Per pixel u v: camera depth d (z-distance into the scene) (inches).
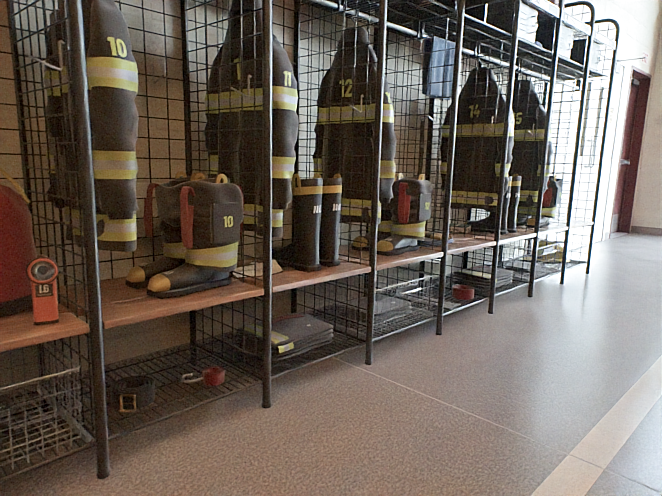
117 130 52.71
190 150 80.22
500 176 116.55
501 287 132.93
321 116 94.35
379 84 80.81
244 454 61.45
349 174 89.91
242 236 73.16
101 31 51.41
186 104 79.47
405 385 81.52
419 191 96.63
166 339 83.96
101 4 52.50
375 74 84.86
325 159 94.57
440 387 81.18
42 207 67.90
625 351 99.88
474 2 93.74
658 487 57.85
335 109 91.47
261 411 71.91
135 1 72.85
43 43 65.42
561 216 205.86
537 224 135.03
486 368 89.32
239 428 67.28
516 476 58.75
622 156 271.18
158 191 69.29
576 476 59.20
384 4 78.72
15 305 55.05
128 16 72.45
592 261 194.49
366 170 88.63
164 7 74.75
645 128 275.02
